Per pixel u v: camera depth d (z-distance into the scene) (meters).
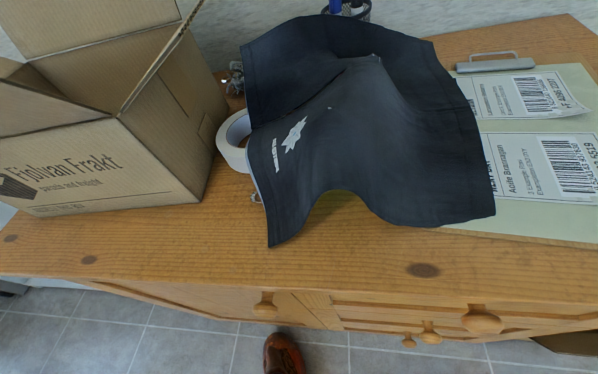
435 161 0.291
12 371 1.068
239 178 0.354
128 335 1.052
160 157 0.271
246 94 0.407
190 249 0.301
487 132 0.304
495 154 0.284
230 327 0.984
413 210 0.256
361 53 0.403
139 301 1.133
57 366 1.039
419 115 0.332
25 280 1.226
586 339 0.530
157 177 0.294
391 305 0.395
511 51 0.367
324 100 0.262
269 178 0.296
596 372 0.705
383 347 0.842
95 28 0.361
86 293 1.218
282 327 0.944
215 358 0.931
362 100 0.253
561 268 0.210
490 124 0.311
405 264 0.239
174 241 0.313
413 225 0.249
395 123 0.295
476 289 0.214
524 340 0.769
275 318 0.765
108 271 0.308
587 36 0.373
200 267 0.284
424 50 0.414
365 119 0.243
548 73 0.340
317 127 0.219
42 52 0.388
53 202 0.351
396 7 0.451
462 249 0.236
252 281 0.261
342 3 0.415
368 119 0.247
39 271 0.331
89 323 1.122
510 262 0.221
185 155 0.316
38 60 0.398
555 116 0.295
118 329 1.077
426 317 0.431
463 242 0.239
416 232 0.254
